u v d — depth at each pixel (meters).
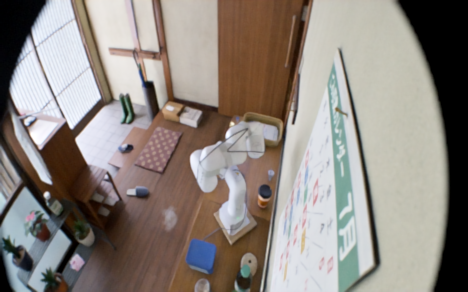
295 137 0.932
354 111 0.274
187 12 2.502
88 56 3.137
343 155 0.275
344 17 0.386
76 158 1.958
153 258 2.008
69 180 1.919
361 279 0.180
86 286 1.836
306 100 0.783
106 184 2.186
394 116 0.170
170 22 2.648
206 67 2.905
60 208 1.558
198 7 2.426
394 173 0.159
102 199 2.058
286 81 2.593
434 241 0.099
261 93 2.811
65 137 1.786
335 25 0.462
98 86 3.494
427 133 0.120
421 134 0.128
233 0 2.206
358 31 0.294
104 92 3.670
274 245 0.947
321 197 0.349
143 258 2.006
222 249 1.086
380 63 0.209
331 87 0.402
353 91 0.289
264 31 2.313
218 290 0.975
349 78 0.314
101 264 1.960
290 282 0.450
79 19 2.776
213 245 1.015
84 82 3.208
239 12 2.268
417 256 0.114
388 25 0.192
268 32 2.305
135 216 2.262
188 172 2.612
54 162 1.717
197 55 2.834
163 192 2.441
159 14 2.602
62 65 2.738
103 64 3.438
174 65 3.044
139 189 2.386
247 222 1.147
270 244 1.144
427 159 0.118
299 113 0.942
